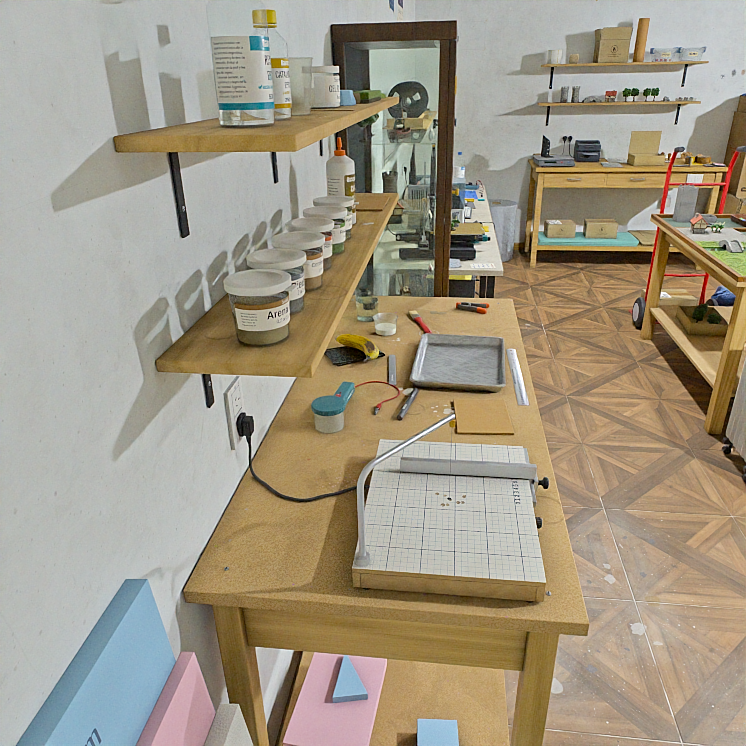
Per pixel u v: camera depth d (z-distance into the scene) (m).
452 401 1.457
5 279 0.544
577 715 1.655
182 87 0.879
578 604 0.894
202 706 0.850
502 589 0.893
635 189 5.673
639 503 2.461
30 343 0.580
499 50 5.326
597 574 2.118
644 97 5.345
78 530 0.667
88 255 0.667
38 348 0.591
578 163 5.288
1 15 0.528
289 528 1.057
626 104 5.190
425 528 0.987
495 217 5.478
